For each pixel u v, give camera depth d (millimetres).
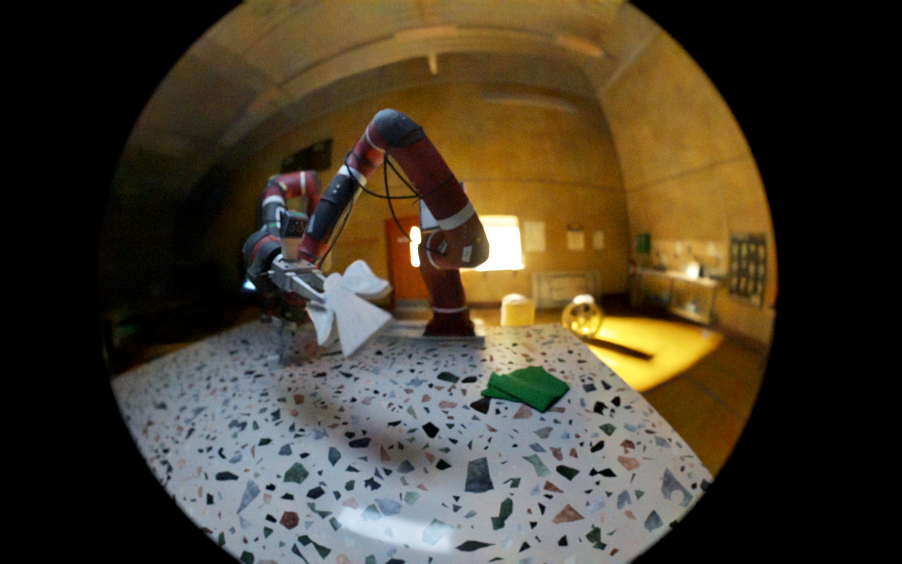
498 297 4163
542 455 231
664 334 1636
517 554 67
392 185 4083
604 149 3207
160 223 5112
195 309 4191
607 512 73
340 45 2351
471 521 136
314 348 708
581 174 3465
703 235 1236
